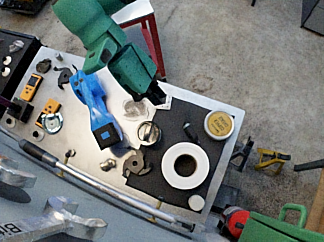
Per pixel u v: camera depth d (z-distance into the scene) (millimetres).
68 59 997
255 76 1769
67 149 872
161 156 819
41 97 958
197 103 862
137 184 799
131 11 1089
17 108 879
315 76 1703
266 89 1726
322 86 1670
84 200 392
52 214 176
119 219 368
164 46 1947
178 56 1902
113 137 744
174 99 874
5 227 116
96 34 445
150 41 1722
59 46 2103
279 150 1579
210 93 1774
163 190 783
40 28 2224
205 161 742
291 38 1833
